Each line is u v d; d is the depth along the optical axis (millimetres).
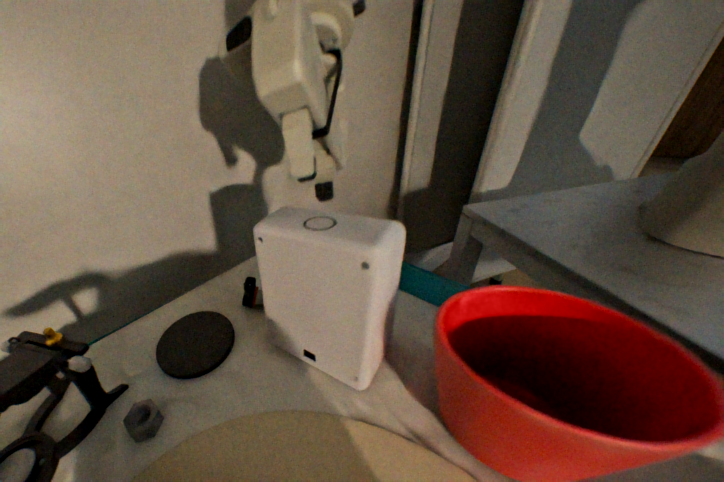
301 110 205
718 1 512
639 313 294
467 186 844
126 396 294
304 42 173
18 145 366
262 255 249
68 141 391
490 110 729
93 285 490
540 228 435
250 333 331
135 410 261
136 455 241
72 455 253
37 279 440
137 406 263
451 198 856
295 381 268
